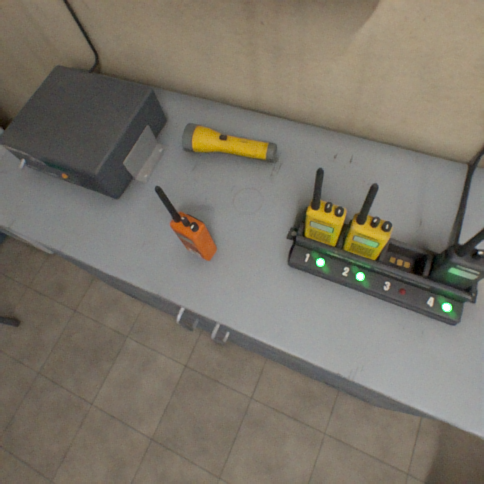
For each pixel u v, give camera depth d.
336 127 0.717
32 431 1.426
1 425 1.453
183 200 0.704
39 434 1.418
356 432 1.270
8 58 1.024
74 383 1.480
